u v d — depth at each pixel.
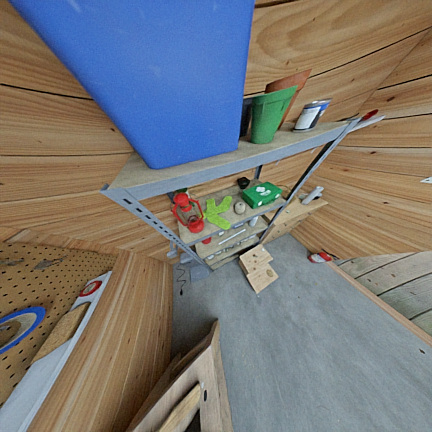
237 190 0.869
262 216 1.244
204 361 0.605
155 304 1.105
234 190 0.873
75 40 0.172
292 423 0.980
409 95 0.809
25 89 0.374
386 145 0.884
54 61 0.350
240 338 1.171
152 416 0.560
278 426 0.974
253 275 1.322
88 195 0.562
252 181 0.951
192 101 0.239
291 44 0.504
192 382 0.581
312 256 1.551
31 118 0.392
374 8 0.579
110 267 0.785
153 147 0.259
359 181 1.016
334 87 0.718
